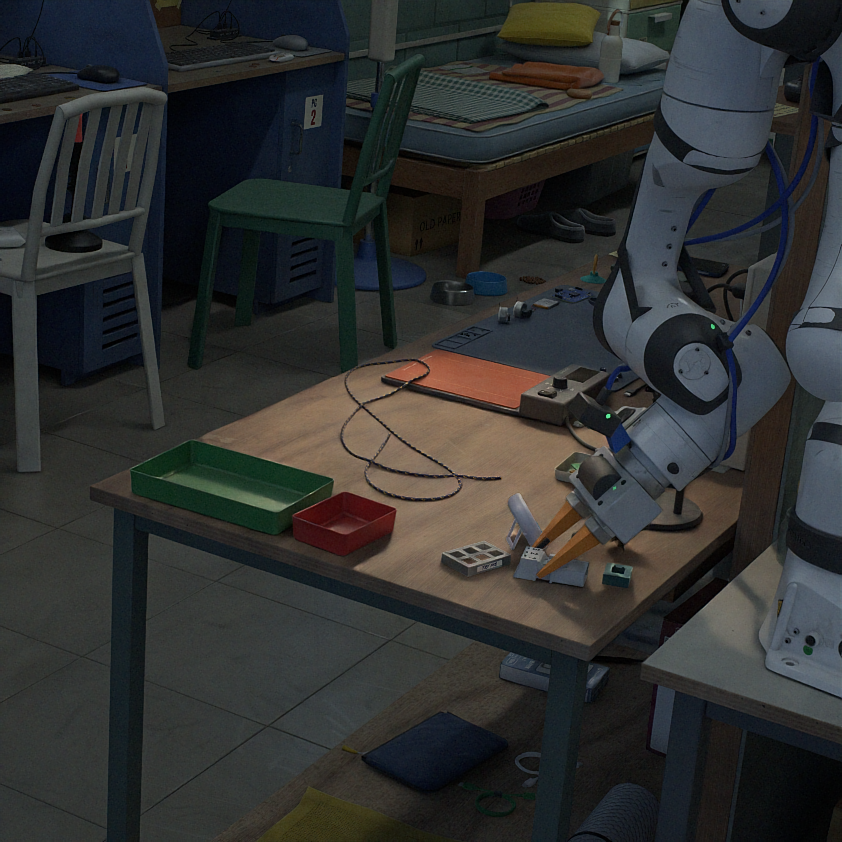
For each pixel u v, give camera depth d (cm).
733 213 700.1
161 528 208.4
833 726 170.6
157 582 360.1
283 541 199.9
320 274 545.8
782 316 205.3
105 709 312.2
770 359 189.8
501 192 588.3
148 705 314.6
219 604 353.0
